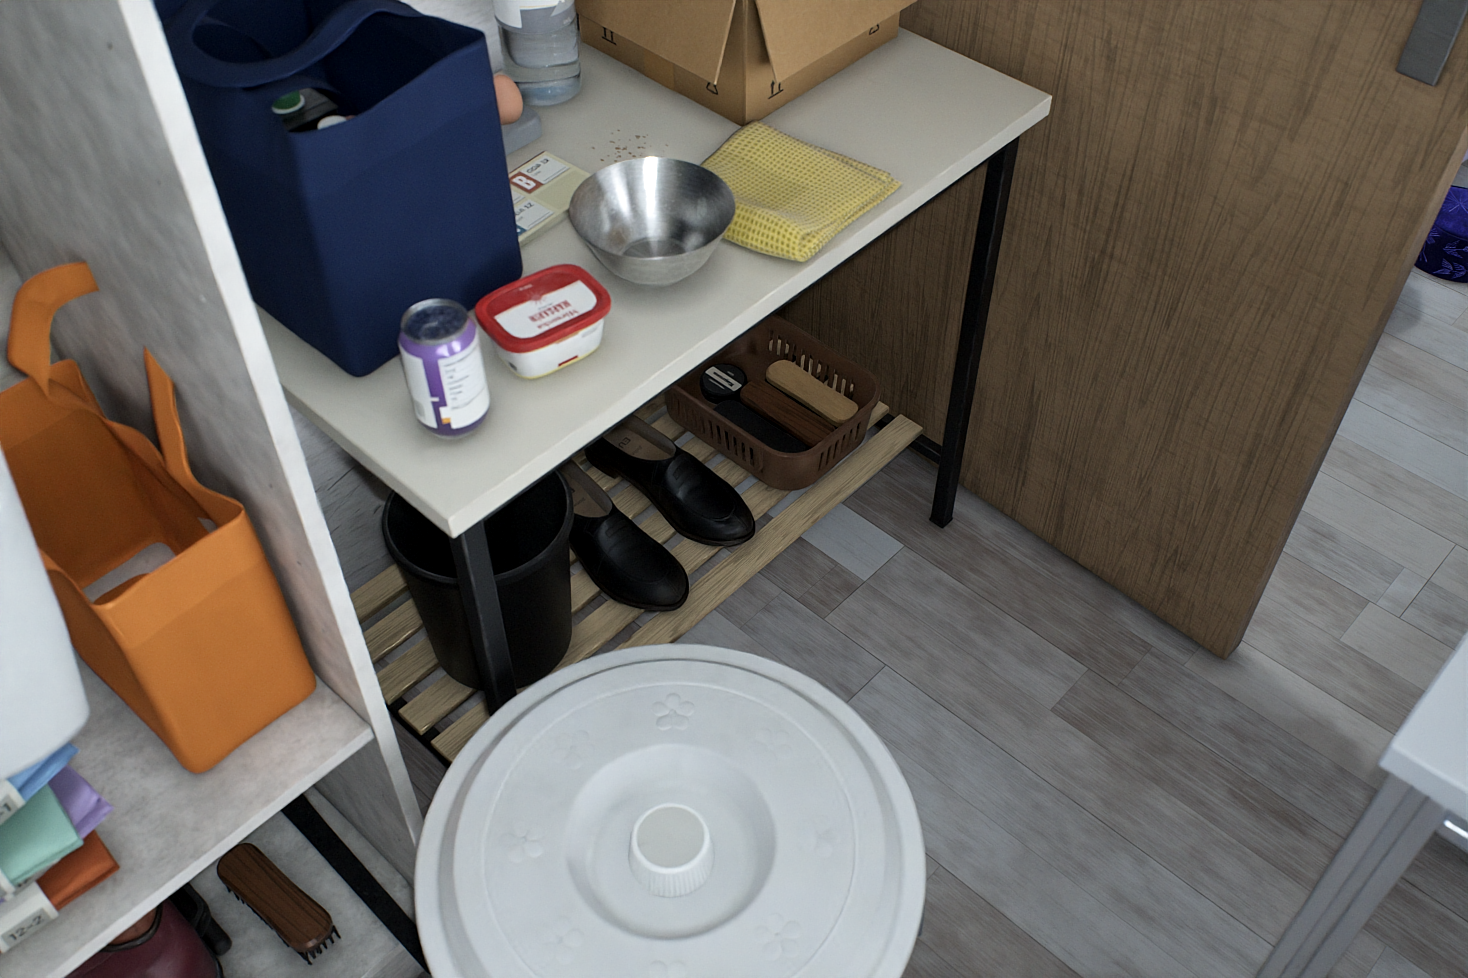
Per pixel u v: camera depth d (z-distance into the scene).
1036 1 1.592
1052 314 1.837
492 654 1.356
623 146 1.526
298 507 1.086
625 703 1.326
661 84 1.610
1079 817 1.800
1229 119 1.493
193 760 1.262
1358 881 1.069
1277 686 1.938
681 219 1.406
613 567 1.831
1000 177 1.659
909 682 1.939
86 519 1.393
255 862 1.592
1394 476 2.206
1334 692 1.932
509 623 1.630
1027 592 2.047
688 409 2.008
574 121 1.558
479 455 1.211
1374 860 1.043
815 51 1.501
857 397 2.050
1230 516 1.799
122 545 1.447
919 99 1.591
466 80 1.187
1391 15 1.313
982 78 1.621
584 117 1.564
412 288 1.268
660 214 1.410
